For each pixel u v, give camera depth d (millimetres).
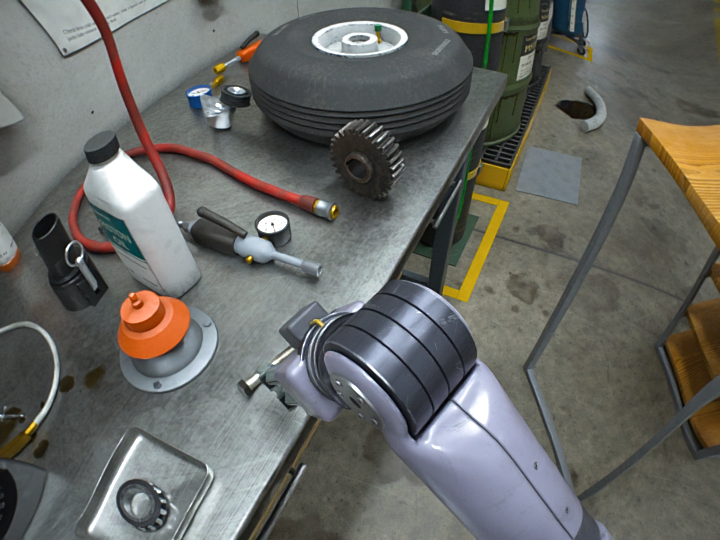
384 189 658
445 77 720
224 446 450
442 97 725
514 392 1449
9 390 481
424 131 775
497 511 224
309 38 809
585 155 2302
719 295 1662
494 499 221
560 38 3509
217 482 426
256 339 533
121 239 507
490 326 1619
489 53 1240
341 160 670
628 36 3959
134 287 593
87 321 557
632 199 2068
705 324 1278
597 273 1768
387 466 1309
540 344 1350
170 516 399
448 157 764
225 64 1001
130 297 443
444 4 1151
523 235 1920
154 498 394
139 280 589
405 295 224
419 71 697
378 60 706
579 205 2039
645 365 1485
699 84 3139
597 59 3264
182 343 507
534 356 1405
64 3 634
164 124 872
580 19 3048
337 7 1486
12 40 601
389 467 1307
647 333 1571
